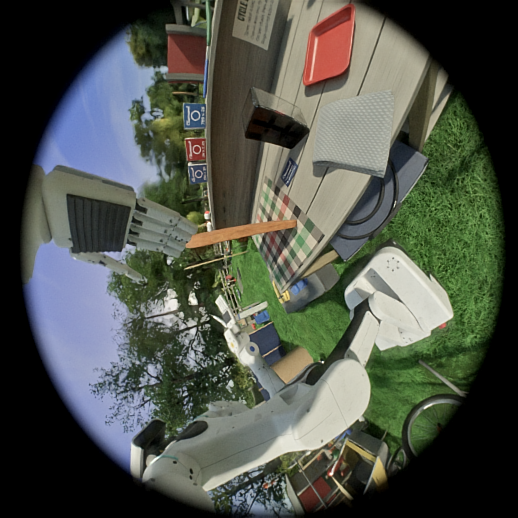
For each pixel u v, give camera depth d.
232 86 0.261
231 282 9.147
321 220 0.328
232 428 0.123
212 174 0.524
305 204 0.371
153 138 13.552
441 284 0.262
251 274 4.026
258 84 0.282
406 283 0.339
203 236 0.245
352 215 0.698
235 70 0.213
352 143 0.175
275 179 0.484
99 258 0.071
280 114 0.204
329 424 0.104
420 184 0.321
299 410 0.137
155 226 0.109
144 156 14.986
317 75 0.151
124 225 0.072
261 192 0.626
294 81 0.216
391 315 0.309
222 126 0.375
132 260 7.811
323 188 0.292
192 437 0.086
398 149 0.305
